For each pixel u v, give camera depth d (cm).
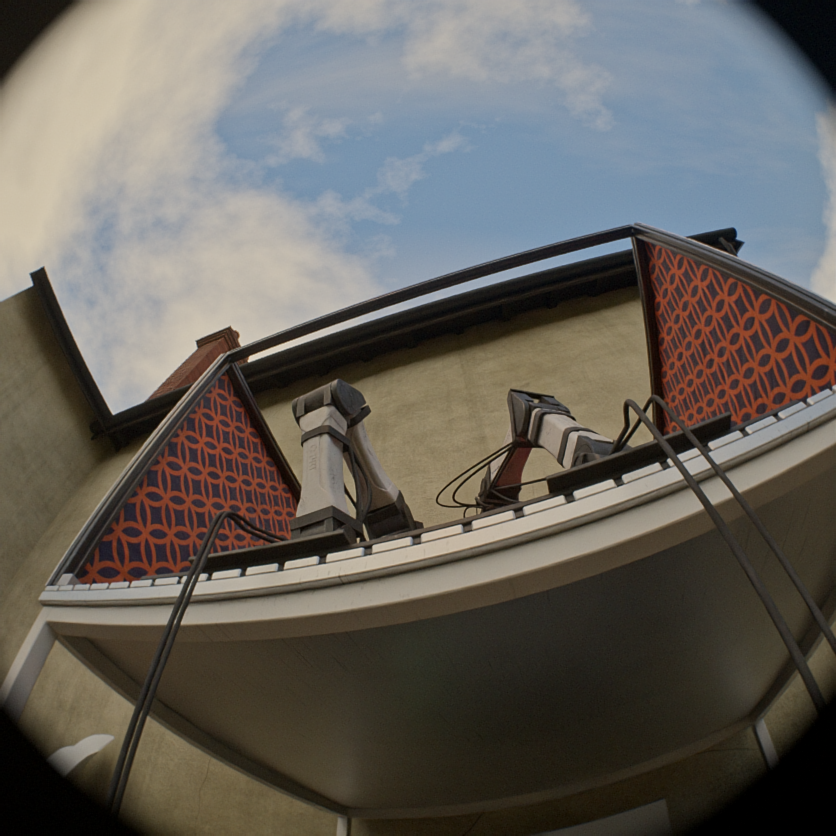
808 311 47.6
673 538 31.6
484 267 112.1
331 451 67.9
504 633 41.4
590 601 39.4
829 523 37.4
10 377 312.9
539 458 219.5
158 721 54.3
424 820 87.2
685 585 39.5
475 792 77.0
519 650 43.1
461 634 41.2
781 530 36.8
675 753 74.6
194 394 101.8
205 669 47.3
